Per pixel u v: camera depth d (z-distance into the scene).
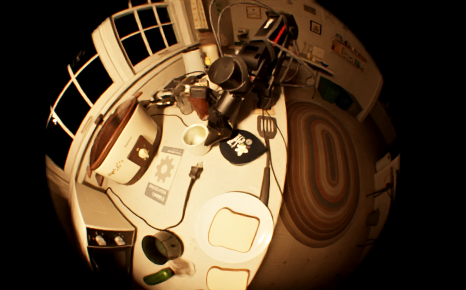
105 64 0.187
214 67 0.173
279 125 0.376
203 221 0.253
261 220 0.237
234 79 0.172
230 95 0.237
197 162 0.348
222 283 0.151
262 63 0.180
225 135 0.247
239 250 0.197
